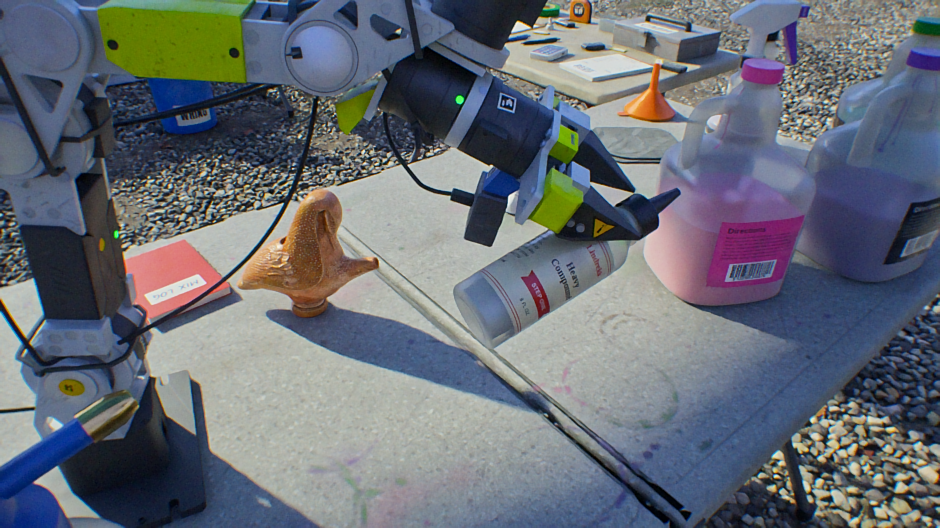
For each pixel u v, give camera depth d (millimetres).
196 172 2769
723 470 571
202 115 3126
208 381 658
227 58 364
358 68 372
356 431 604
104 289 458
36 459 300
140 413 533
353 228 929
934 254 889
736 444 597
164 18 348
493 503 539
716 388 659
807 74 4171
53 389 469
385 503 538
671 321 753
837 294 804
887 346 1846
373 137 3141
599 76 1550
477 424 613
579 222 421
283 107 3486
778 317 762
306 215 670
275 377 664
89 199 425
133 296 513
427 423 613
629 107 1351
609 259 442
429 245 891
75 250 419
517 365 685
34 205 401
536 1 393
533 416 623
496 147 407
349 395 644
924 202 757
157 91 3006
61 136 379
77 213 408
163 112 468
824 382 671
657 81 1318
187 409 612
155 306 743
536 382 663
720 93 3784
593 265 437
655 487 555
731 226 708
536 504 539
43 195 398
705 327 744
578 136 422
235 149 2994
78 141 382
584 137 464
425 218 957
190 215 2470
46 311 441
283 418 616
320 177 2749
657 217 465
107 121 407
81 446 313
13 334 717
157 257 832
